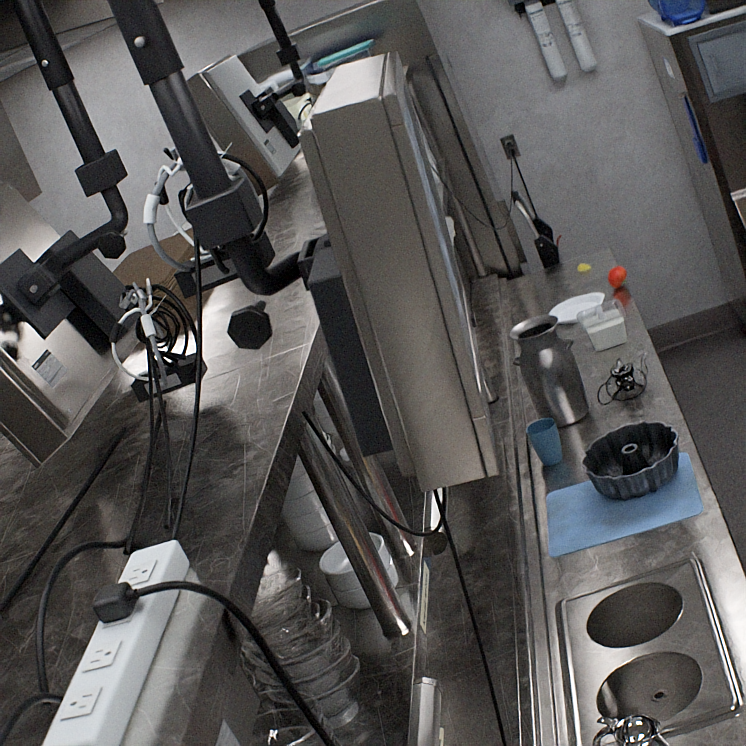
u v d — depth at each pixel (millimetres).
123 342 1590
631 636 2443
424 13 4414
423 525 1782
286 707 1463
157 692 835
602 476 2828
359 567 1480
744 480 4110
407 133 834
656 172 5104
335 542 1834
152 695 834
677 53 4077
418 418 926
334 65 3833
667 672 2383
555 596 2467
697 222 5186
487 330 4019
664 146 5048
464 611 2470
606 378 3387
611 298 3967
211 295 1966
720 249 4918
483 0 4839
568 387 3163
